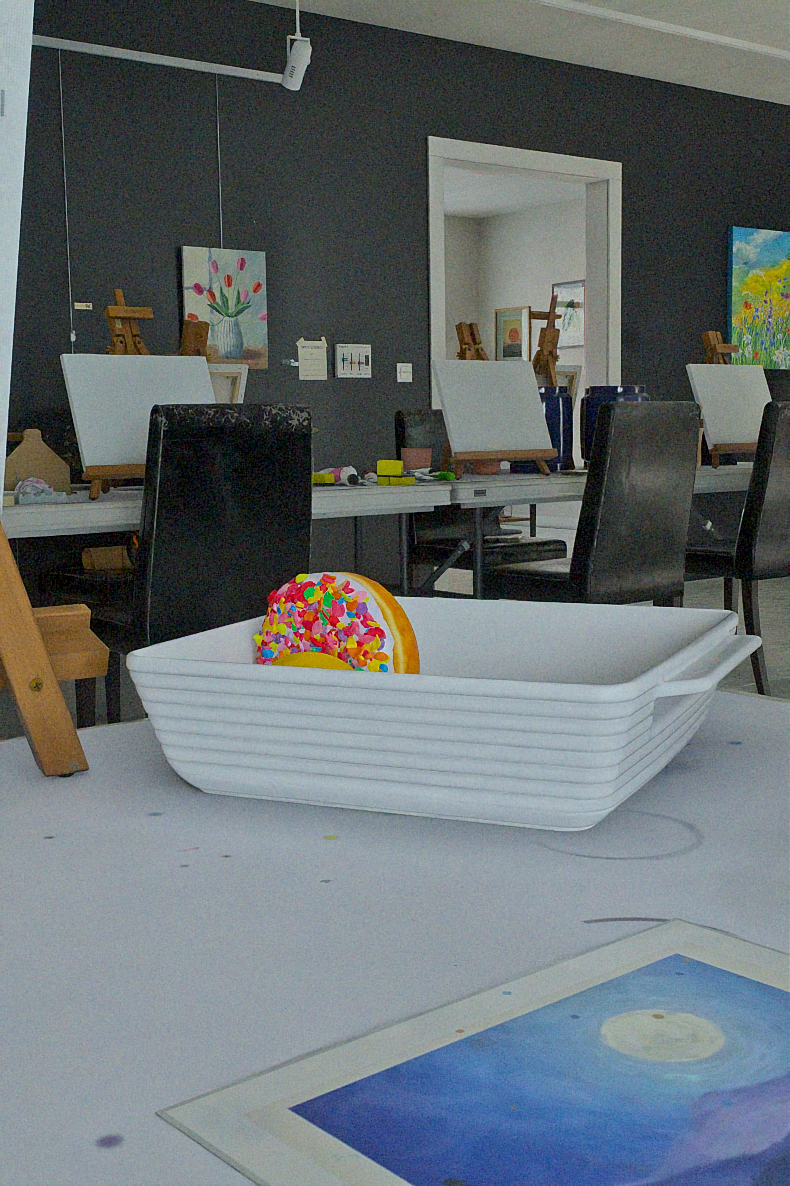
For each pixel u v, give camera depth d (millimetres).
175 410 3049
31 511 3235
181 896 527
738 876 539
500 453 4257
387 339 6555
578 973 446
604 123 7267
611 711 566
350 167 6344
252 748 643
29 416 4446
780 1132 345
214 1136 347
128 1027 413
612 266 7369
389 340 6562
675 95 7565
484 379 4317
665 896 518
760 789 665
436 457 5313
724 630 725
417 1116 356
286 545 3285
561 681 811
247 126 6008
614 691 563
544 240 11827
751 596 4556
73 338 5601
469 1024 410
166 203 5811
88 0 5531
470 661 836
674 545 4120
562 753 579
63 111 5510
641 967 450
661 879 537
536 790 591
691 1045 394
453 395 4222
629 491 3916
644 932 481
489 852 574
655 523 4029
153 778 704
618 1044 395
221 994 435
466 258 12419
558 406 4534
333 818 628
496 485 4070
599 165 7248
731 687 4811
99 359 3499
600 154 7270
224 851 582
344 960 461
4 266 600
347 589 717
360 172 6380
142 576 3119
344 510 3770
